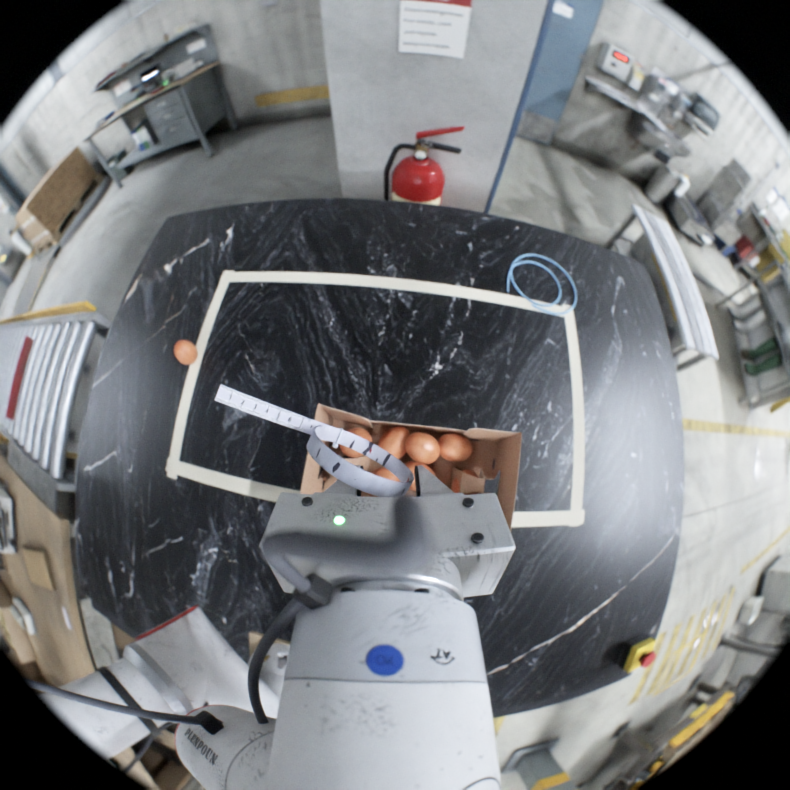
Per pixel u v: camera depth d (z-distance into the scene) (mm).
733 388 1344
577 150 1976
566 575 401
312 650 69
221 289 549
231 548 409
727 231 1489
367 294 545
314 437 194
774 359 948
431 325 528
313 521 133
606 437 474
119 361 500
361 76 445
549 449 468
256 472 449
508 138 575
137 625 329
